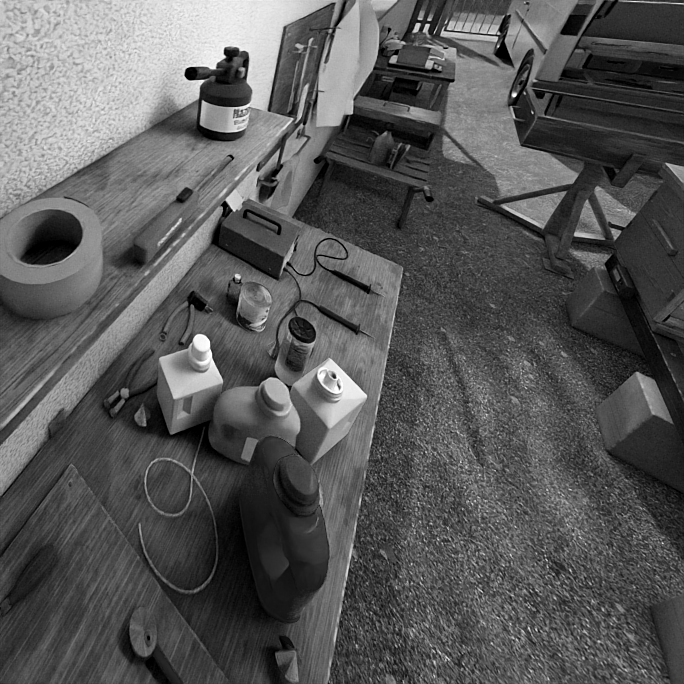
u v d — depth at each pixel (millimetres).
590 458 1294
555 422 1392
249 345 883
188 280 1058
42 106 460
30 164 473
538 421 1396
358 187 2746
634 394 1282
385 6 3463
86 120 533
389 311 956
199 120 641
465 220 2401
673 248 1344
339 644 962
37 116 458
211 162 561
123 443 714
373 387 794
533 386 1505
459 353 1631
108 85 549
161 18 605
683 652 899
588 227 2321
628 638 961
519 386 1506
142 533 604
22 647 498
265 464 504
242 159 567
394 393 1492
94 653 493
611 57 3409
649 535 1126
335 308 967
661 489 1218
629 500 1196
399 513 1180
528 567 1073
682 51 3360
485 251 2160
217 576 561
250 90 601
